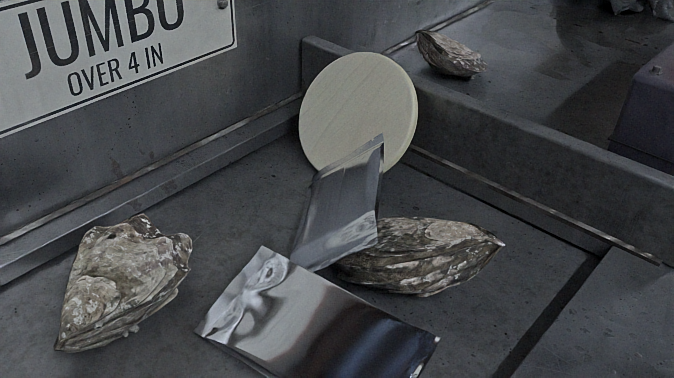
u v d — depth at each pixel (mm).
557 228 428
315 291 352
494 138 433
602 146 502
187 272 367
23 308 364
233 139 490
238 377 331
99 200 423
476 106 434
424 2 650
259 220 437
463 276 367
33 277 385
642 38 687
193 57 441
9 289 376
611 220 401
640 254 394
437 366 342
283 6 492
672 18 727
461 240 359
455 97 444
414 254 356
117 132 420
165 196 448
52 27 353
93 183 423
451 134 457
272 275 367
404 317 369
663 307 362
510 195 441
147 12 396
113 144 422
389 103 456
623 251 400
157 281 348
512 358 348
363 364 323
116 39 387
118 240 365
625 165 381
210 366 336
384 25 611
